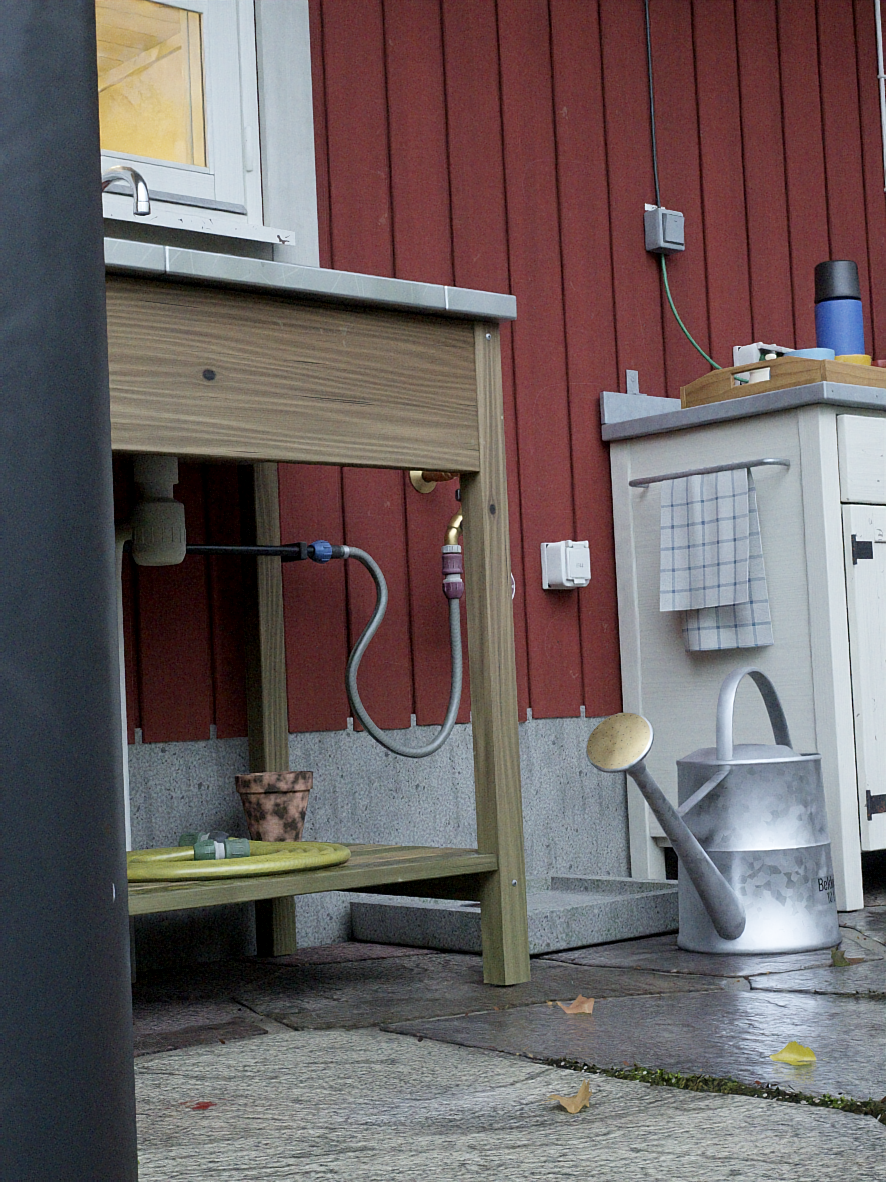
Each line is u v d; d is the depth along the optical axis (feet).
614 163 11.615
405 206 10.482
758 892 8.649
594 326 11.397
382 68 10.488
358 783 10.005
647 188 11.795
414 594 10.328
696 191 12.096
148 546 8.216
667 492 10.746
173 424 7.099
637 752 7.664
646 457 11.143
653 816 11.102
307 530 9.884
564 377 11.249
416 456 7.869
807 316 12.750
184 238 9.471
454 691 9.952
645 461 11.149
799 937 8.649
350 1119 5.586
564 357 11.261
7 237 0.892
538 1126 5.377
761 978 7.927
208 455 7.197
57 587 0.895
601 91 11.632
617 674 11.317
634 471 11.217
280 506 9.783
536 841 10.811
